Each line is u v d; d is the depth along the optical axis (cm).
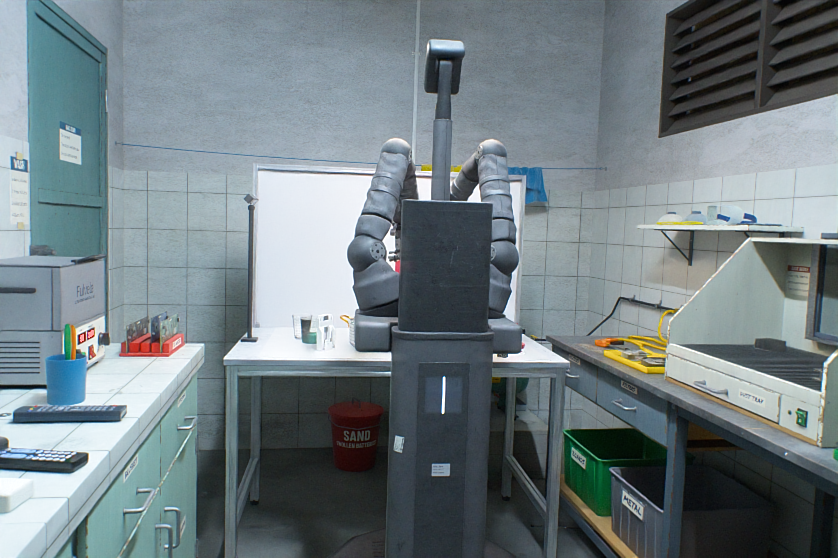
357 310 194.4
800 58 243.9
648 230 316.7
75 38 265.9
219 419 354.2
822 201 209.3
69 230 267.0
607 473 246.9
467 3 357.3
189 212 342.6
